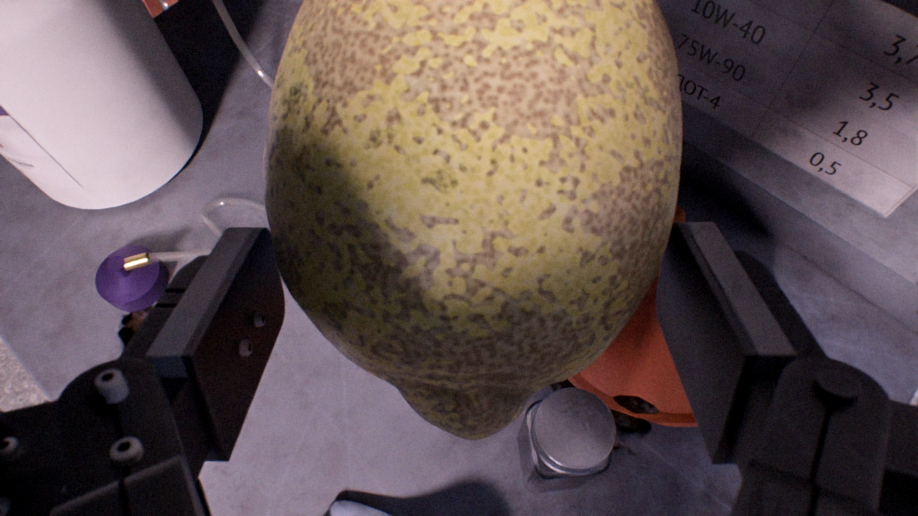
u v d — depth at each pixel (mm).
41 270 518
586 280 89
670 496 424
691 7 402
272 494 433
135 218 537
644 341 460
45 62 399
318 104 91
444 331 89
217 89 600
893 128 363
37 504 77
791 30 365
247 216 535
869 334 471
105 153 481
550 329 91
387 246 86
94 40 417
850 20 337
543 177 84
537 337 91
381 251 86
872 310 479
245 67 612
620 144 88
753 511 55
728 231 514
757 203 494
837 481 63
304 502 430
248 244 108
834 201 434
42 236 532
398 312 89
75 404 76
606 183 87
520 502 426
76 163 477
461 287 86
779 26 369
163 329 89
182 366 85
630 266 93
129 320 495
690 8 403
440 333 89
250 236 110
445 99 84
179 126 529
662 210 95
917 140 358
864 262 458
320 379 469
